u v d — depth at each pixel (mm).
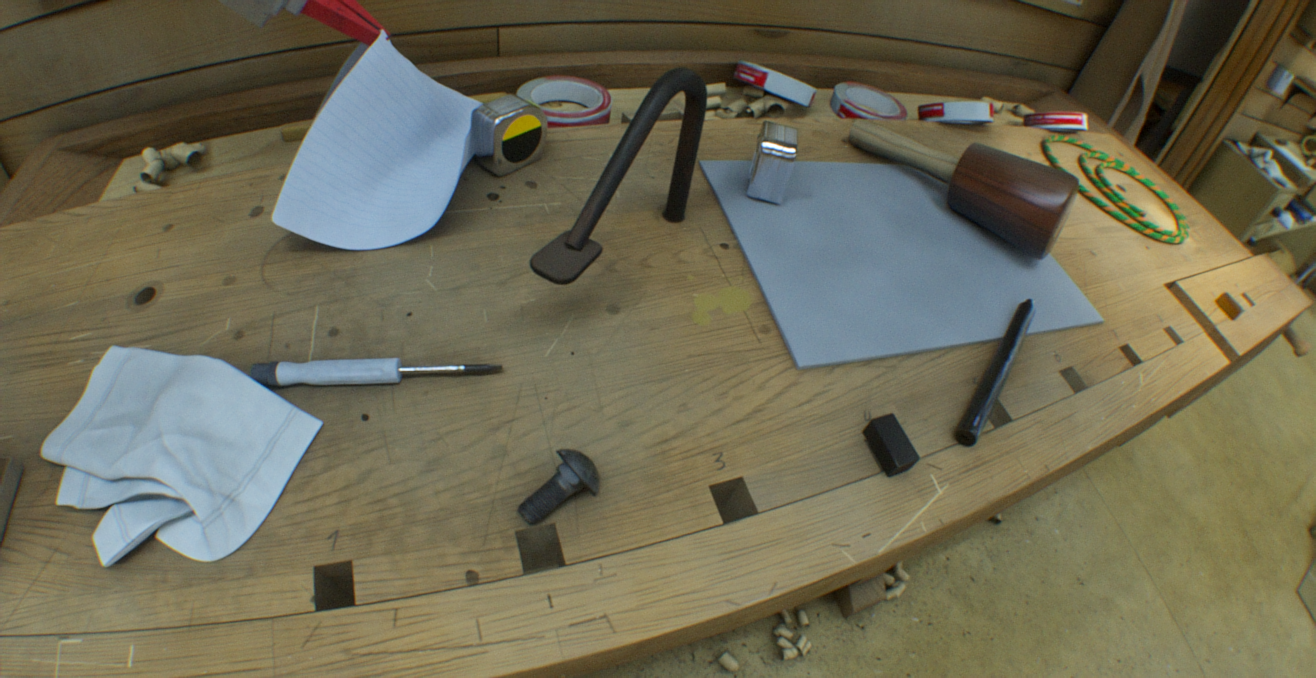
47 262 350
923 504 317
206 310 345
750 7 722
